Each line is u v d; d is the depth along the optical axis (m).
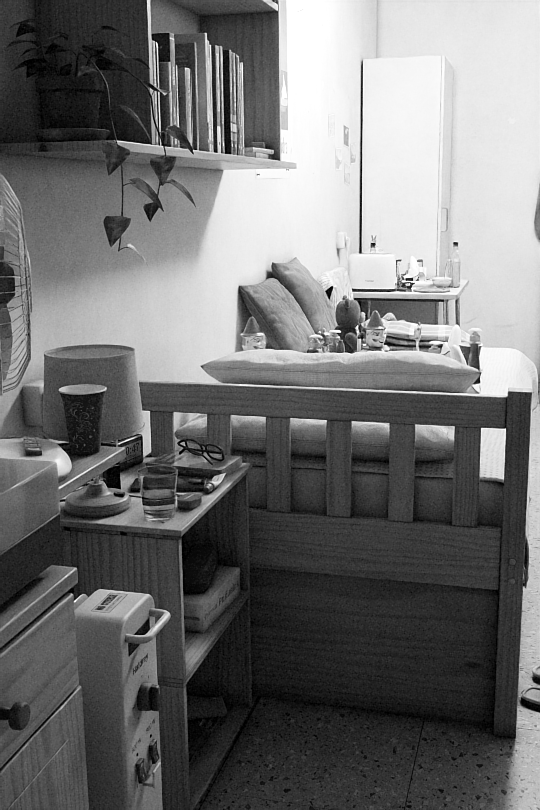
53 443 1.559
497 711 2.160
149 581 1.762
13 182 1.839
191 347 2.844
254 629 2.324
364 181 5.372
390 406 2.087
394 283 4.658
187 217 2.762
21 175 1.866
